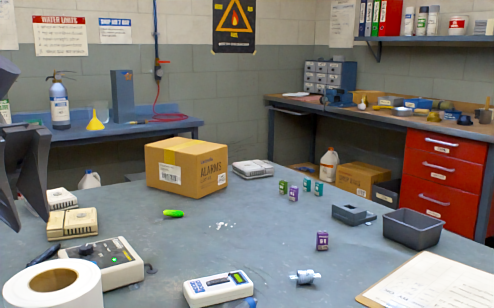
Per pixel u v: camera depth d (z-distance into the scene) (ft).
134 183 5.152
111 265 2.927
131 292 2.909
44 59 9.606
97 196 4.709
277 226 3.974
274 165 5.955
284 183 4.764
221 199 4.647
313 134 13.902
